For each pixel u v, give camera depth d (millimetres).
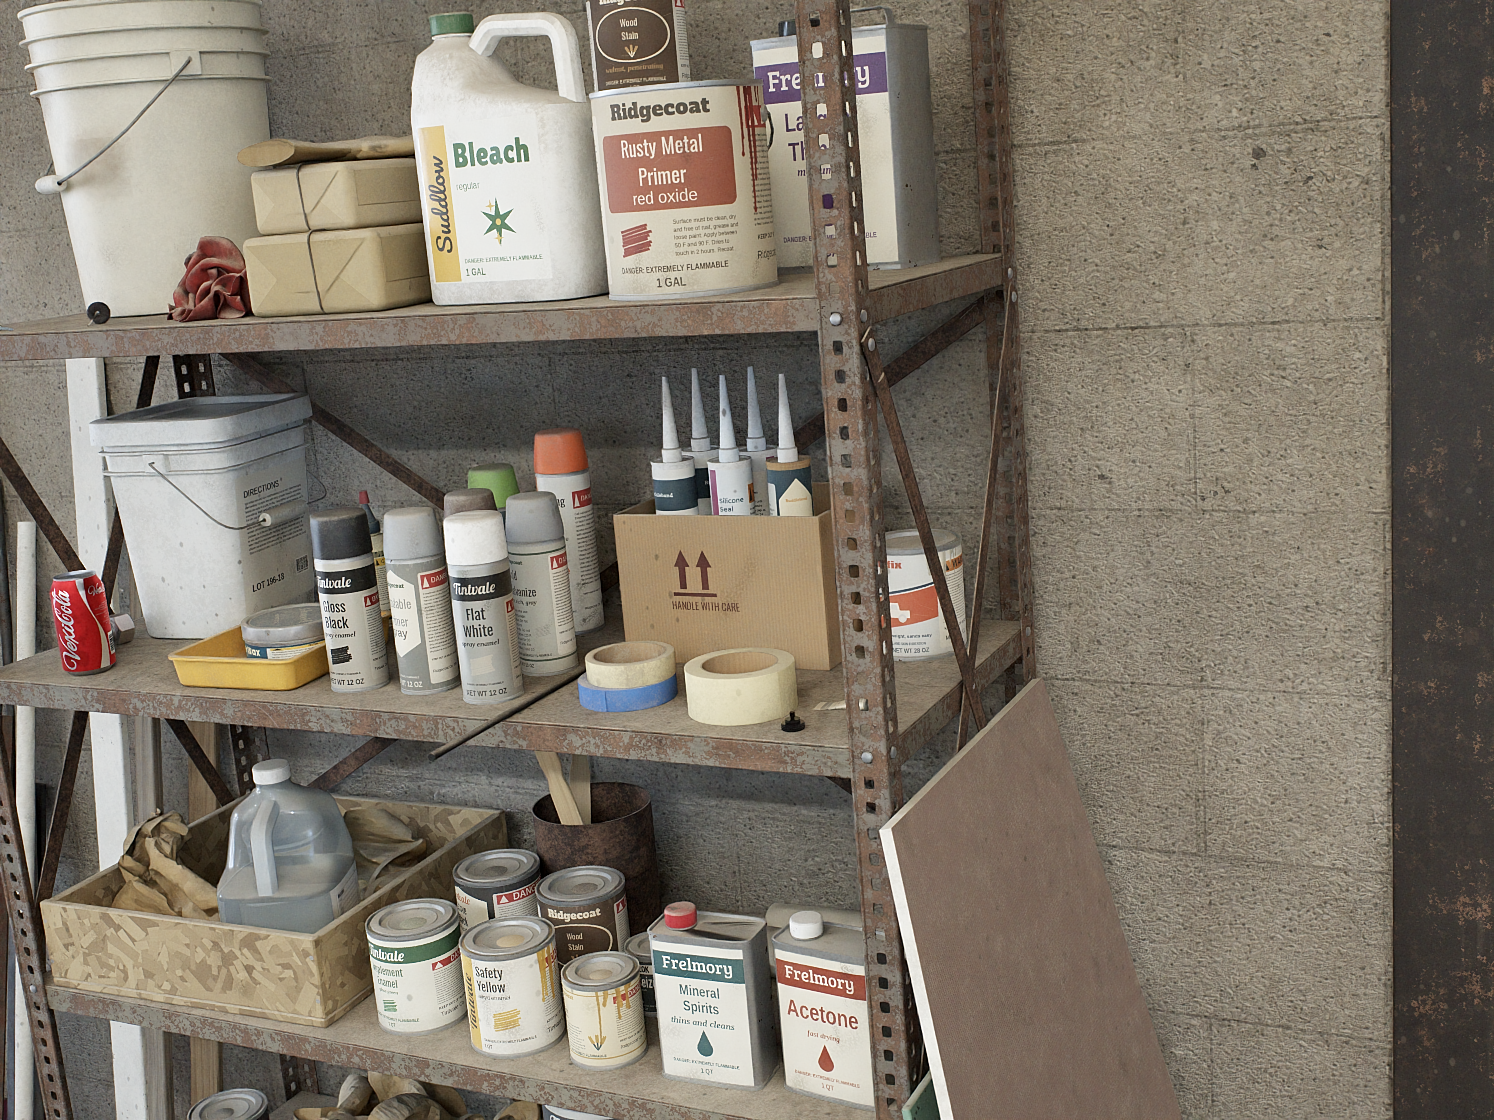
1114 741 2018
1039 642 2032
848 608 1590
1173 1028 2069
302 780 2601
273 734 2605
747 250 1649
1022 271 1939
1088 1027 1859
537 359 2248
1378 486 1825
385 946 1990
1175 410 1900
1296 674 1908
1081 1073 1814
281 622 2065
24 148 2556
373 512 2424
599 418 2226
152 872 2285
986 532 1845
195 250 2073
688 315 1597
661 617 1946
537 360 2248
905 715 1702
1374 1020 1958
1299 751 1926
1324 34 1747
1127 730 2008
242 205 2105
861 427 1540
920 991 1563
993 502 2017
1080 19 1849
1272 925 1986
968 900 1679
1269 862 1971
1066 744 2046
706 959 1810
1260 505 1883
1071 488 1972
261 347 1827
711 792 2283
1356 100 1748
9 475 2204
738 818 2273
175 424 2145
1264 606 1906
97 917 2159
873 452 1568
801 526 1846
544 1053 1943
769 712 1718
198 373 2473
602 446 2234
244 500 2197
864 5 1949
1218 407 1878
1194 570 1931
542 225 1713
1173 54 1816
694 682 1728
